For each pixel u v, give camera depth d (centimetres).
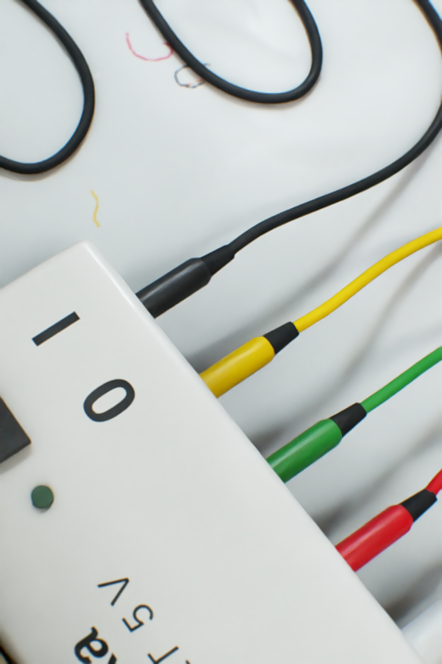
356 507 36.4
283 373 38.1
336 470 36.9
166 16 43.9
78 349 32.9
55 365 32.7
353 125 42.0
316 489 36.6
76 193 40.7
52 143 41.5
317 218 40.5
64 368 32.7
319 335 38.7
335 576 30.5
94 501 31.2
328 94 42.6
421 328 38.9
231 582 30.4
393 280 39.6
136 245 39.9
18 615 29.9
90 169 41.1
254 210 40.5
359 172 41.2
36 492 31.0
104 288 33.7
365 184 39.1
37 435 31.9
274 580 30.4
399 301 39.3
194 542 30.8
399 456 37.1
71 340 33.0
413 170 41.3
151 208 40.5
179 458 31.7
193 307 39.0
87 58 43.0
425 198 40.9
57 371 32.6
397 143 41.8
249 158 41.4
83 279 33.8
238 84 42.7
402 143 41.8
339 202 40.7
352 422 34.3
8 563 30.4
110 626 29.8
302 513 31.2
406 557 35.8
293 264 39.7
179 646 29.7
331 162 41.4
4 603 30.0
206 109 42.2
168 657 29.6
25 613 29.9
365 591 30.4
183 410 32.2
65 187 40.8
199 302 39.1
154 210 40.5
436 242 40.2
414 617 35.0
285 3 44.2
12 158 41.2
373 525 32.9
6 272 39.4
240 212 40.5
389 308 39.1
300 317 35.6
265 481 31.5
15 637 29.7
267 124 42.0
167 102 42.3
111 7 44.0
